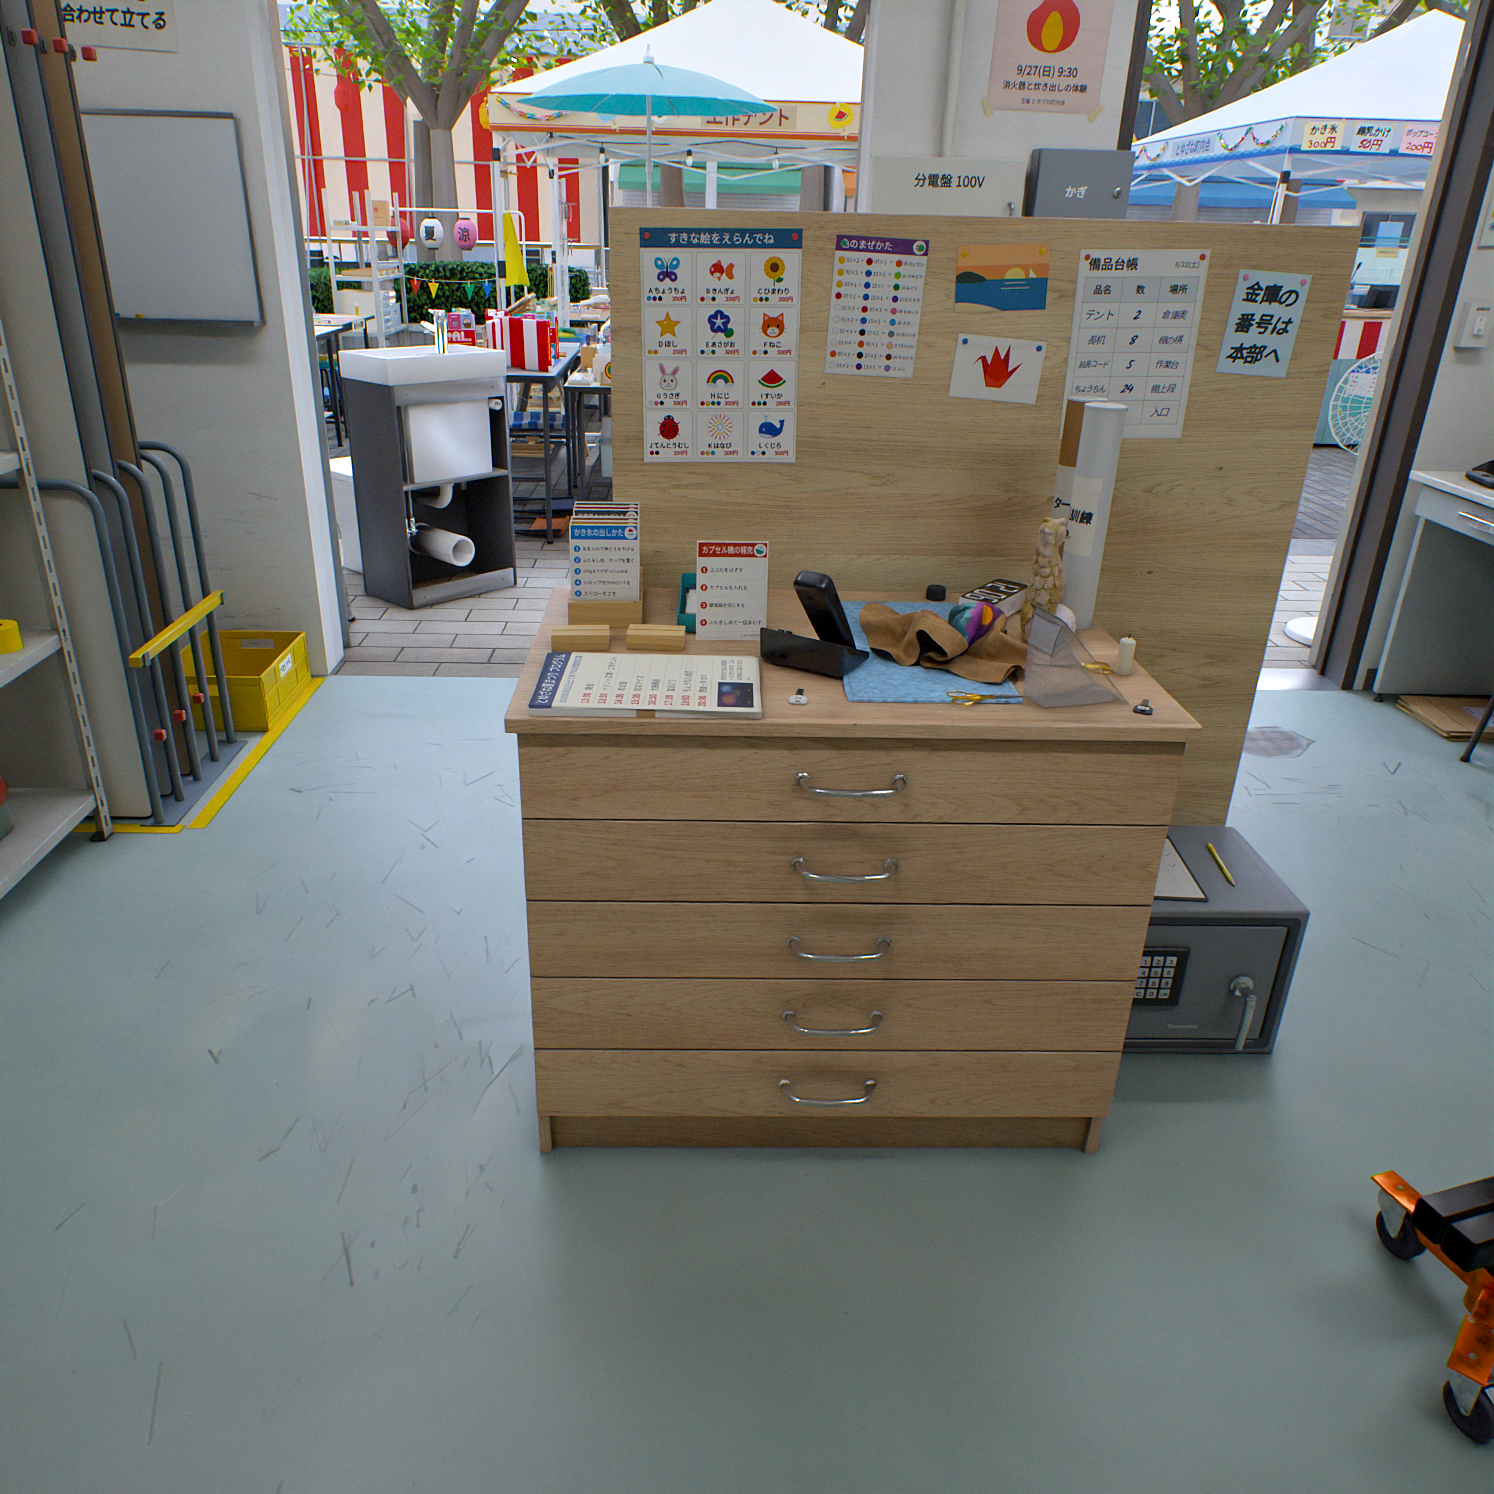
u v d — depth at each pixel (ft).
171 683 9.494
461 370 13.671
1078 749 5.025
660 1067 5.687
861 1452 4.558
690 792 5.068
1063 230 6.083
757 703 4.970
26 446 7.688
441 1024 6.912
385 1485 4.394
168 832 8.954
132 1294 5.140
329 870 8.503
